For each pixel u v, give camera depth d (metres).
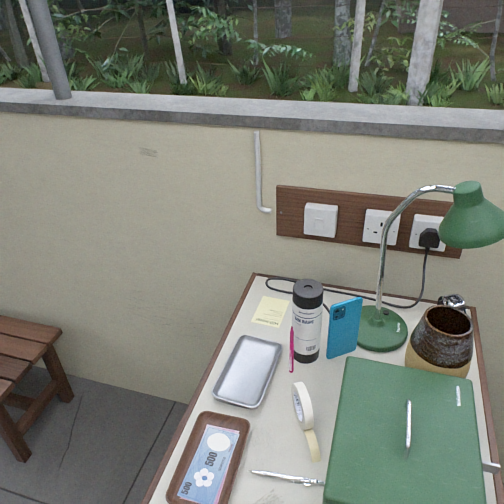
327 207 1.180
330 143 1.112
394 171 1.104
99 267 1.647
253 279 1.270
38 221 1.605
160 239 1.474
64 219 1.558
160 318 1.709
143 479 1.723
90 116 1.271
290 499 0.768
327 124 1.078
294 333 0.973
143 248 1.522
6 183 1.544
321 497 0.768
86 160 1.379
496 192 1.058
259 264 1.406
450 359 0.866
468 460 0.719
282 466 0.816
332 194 1.175
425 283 1.260
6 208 1.618
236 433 0.870
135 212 1.440
